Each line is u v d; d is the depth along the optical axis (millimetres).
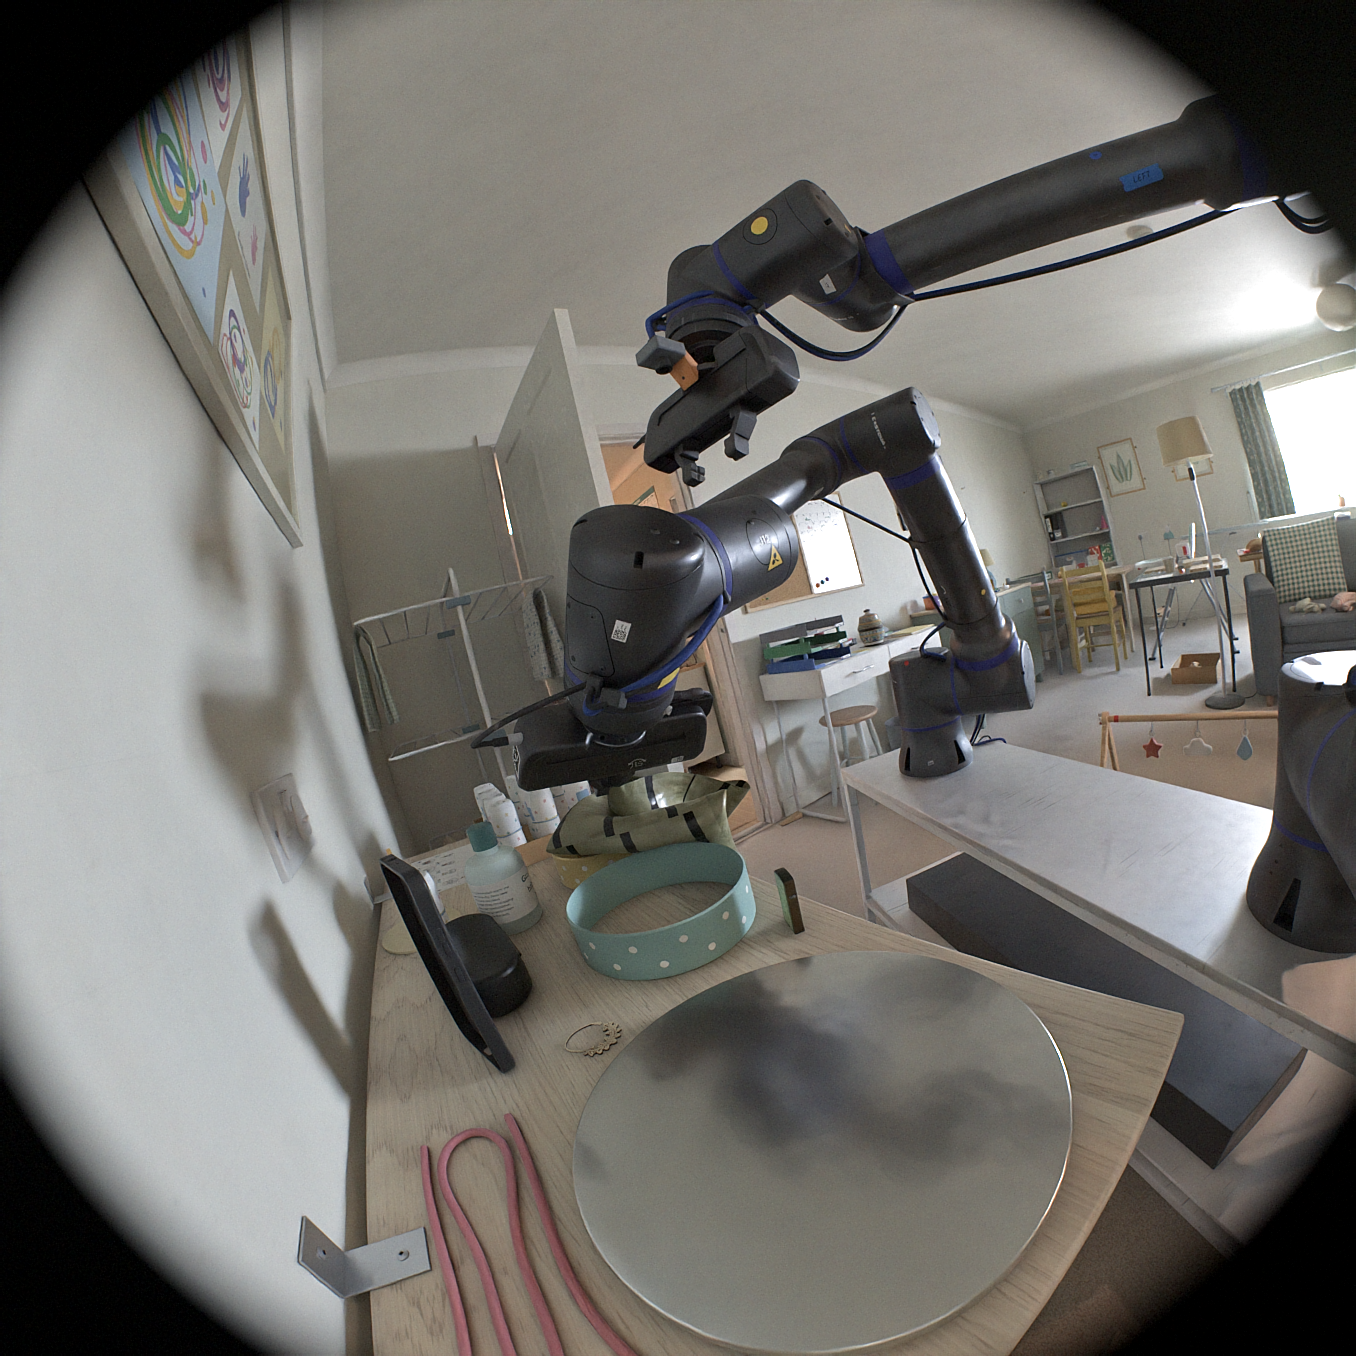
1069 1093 154
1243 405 2550
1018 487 4486
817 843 2179
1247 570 3024
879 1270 109
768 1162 182
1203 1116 311
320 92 485
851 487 3010
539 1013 365
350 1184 185
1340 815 183
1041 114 784
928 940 1097
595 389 2173
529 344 1936
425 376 1773
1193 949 342
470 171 907
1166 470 3495
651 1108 236
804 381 2884
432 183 899
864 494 3071
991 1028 220
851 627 2915
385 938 535
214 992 171
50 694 111
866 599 3000
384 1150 212
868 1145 176
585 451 1201
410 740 1741
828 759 2770
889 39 618
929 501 810
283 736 487
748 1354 90
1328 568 1322
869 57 684
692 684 3756
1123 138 202
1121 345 2543
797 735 2662
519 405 1551
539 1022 353
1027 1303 77
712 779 650
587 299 1728
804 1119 204
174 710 232
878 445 782
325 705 806
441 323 1567
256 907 271
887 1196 144
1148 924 415
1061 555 4642
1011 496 4348
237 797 306
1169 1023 164
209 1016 156
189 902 185
